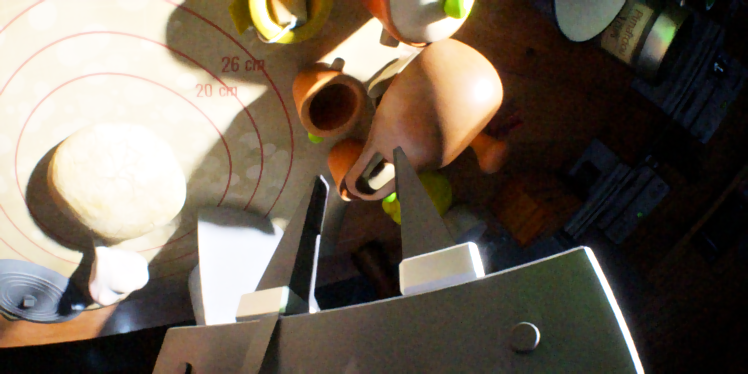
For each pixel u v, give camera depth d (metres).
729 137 1.488
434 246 0.092
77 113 0.167
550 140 0.600
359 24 0.238
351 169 0.273
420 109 0.190
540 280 0.060
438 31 0.181
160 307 0.363
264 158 0.288
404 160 0.133
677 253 1.985
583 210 2.149
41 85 0.138
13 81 0.121
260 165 0.291
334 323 0.074
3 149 0.138
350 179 0.276
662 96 1.564
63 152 0.157
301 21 0.180
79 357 1.687
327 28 0.211
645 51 0.280
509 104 0.429
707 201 1.727
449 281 0.080
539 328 0.053
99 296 0.223
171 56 0.183
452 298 0.066
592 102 0.588
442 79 0.184
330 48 0.242
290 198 0.344
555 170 0.755
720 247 1.443
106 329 0.335
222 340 0.083
